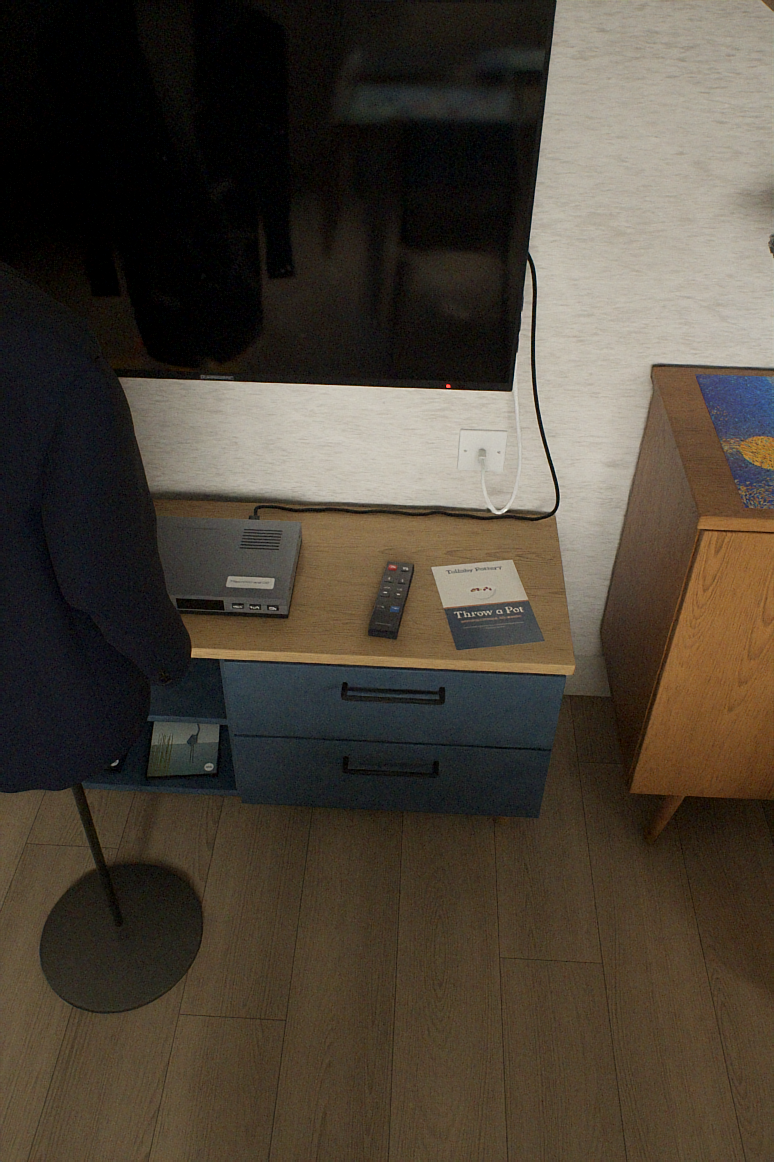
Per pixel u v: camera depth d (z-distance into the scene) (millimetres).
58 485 926
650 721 1628
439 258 1467
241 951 1740
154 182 1415
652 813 1970
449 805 1832
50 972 1695
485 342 1553
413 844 1909
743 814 1971
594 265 1570
